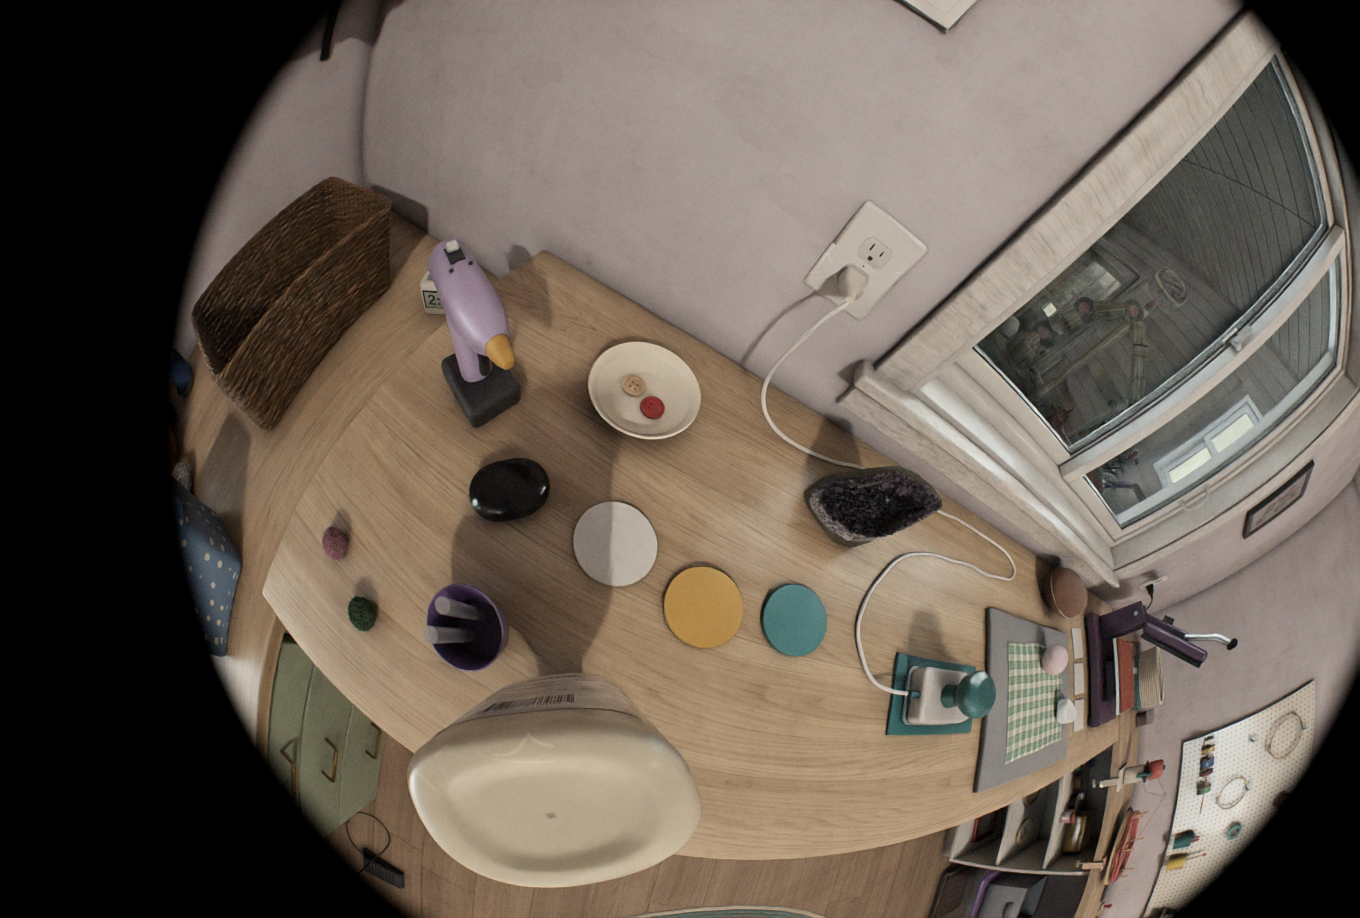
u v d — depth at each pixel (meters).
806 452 0.484
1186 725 0.484
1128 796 0.439
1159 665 0.779
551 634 0.223
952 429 0.493
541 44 0.188
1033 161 0.233
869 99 0.237
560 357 0.356
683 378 0.418
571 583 0.256
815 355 0.471
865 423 0.540
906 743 0.319
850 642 0.367
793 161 0.299
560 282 0.403
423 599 0.167
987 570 0.578
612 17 0.178
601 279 0.442
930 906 0.522
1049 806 0.771
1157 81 0.098
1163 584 0.784
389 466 0.191
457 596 0.171
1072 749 0.444
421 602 0.165
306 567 0.088
